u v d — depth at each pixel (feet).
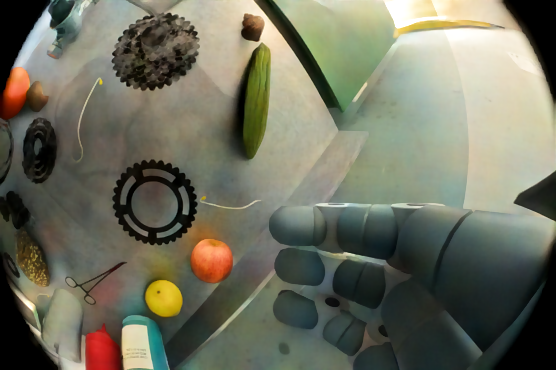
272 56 0.819
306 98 1.018
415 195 0.643
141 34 0.356
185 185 0.732
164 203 0.695
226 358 0.587
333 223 0.262
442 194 0.545
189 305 0.857
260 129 0.780
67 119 0.322
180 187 0.727
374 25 1.249
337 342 0.213
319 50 0.916
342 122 1.380
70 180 0.385
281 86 0.900
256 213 1.002
